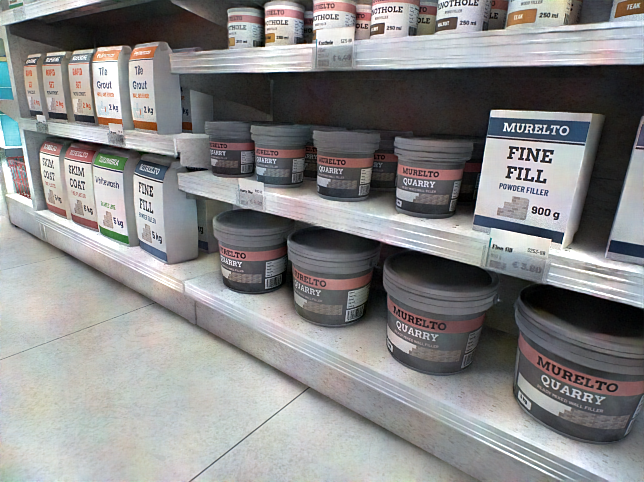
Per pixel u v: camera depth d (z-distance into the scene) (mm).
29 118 1511
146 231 1177
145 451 707
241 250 951
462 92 825
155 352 986
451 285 675
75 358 951
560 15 490
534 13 492
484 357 778
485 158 565
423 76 862
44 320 1106
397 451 730
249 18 782
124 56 1107
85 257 1462
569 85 714
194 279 1065
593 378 545
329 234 918
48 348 984
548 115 503
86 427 753
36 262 1487
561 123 495
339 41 620
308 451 722
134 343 1019
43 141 1613
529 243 517
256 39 799
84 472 663
